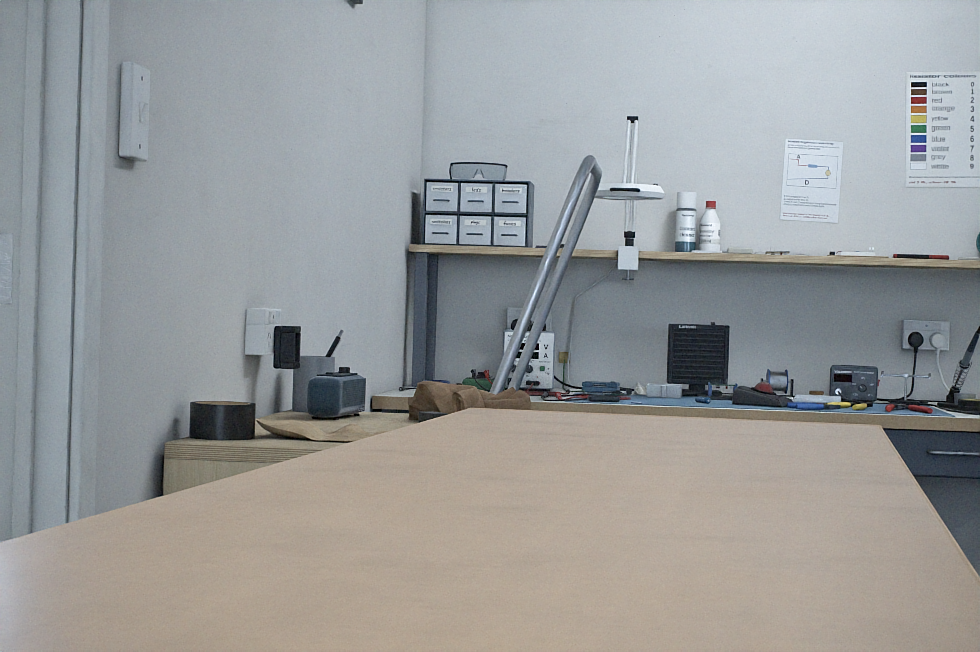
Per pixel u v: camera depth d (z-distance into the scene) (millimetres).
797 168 4651
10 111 2039
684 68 4681
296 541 580
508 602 475
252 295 2902
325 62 3432
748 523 668
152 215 2336
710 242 4600
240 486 741
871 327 4635
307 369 3082
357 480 780
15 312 2040
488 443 1007
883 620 466
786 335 4658
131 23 2221
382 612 454
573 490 767
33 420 2033
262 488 736
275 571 516
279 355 2919
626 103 4697
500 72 4731
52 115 2034
